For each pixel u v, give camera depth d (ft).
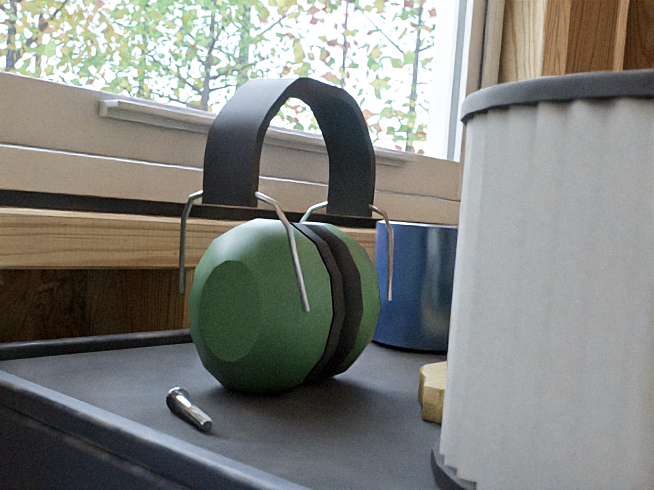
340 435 1.133
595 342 0.760
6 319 2.092
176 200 2.136
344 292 1.390
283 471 0.956
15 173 1.780
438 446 1.024
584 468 0.764
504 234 0.848
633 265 0.754
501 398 0.851
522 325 0.815
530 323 0.813
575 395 0.784
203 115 2.220
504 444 0.851
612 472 0.762
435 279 1.873
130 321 2.120
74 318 2.249
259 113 1.245
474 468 0.893
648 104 0.747
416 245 1.872
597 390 0.755
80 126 1.927
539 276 0.810
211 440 1.061
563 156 0.802
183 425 1.122
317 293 1.282
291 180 2.577
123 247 1.810
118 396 1.259
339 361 1.421
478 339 0.891
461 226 0.977
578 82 0.762
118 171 1.988
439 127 3.479
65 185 1.878
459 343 0.938
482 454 0.859
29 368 1.410
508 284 0.847
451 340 0.983
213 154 1.257
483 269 0.888
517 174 0.842
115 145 2.008
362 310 1.414
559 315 0.780
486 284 0.886
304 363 1.295
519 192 0.841
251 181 1.220
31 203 2.159
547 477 0.787
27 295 2.132
